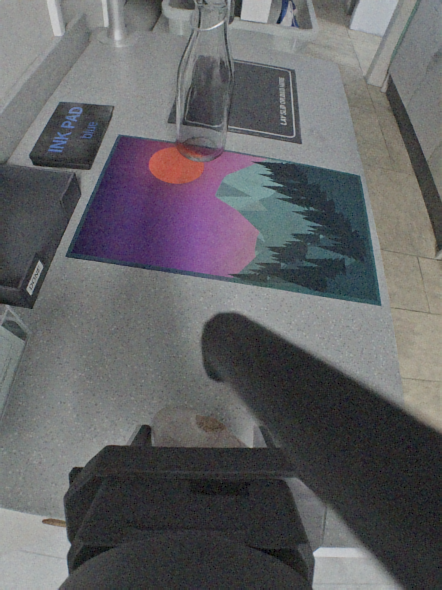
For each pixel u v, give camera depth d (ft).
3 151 1.192
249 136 1.442
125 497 0.421
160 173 1.265
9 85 1.207
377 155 6.349
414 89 6.102
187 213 1.181
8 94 1.185
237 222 1.185
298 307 1.050
